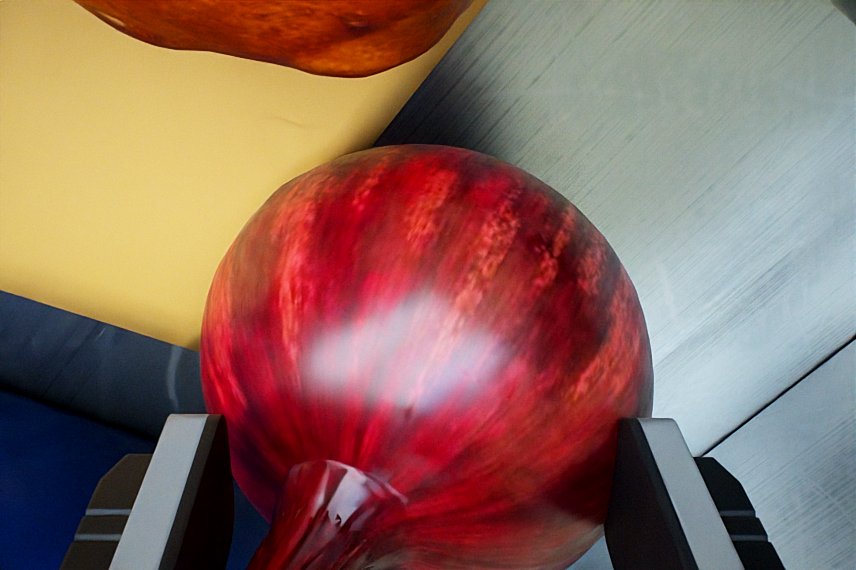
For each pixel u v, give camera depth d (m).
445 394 0.109
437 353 0.109
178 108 0.144
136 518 0.095
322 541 0.112
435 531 0.117
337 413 0.113
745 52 0.166
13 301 0.161
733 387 0.241
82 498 0.168
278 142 0.153
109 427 0.186
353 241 0.116
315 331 0.114
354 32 0.089
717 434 0.255
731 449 0.253
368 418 0.112
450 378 0.109
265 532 0.199
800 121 0.181
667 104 0.169
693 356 0.226
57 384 0.177
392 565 0.121
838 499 0.226
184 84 0.141
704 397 0.240
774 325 0.226
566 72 0.159
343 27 0.088
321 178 0.129
